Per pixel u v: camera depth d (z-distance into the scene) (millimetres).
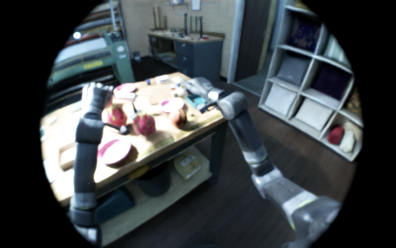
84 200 314
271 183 414
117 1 3245
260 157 448
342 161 1531
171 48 4372
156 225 1073
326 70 1542
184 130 614
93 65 2156
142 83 989
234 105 402
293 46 1629
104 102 438
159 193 1014
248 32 2612
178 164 1131
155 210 968
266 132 1935
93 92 418
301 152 1661
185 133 600
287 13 1446
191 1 2909
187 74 2924
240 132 434
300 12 1486
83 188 316
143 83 989
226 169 1489
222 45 2779
